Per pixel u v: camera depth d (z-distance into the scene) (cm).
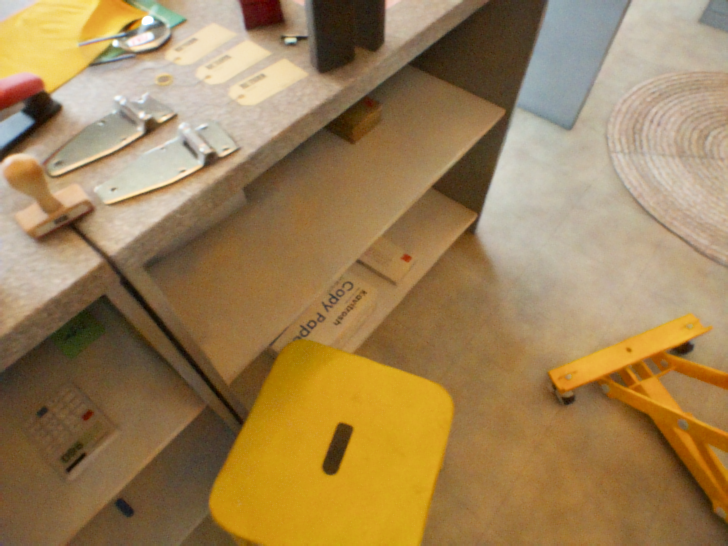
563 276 154.2
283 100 55.9
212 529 114.6
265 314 88.8
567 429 127.2
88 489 72.2
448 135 115.9
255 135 52.5
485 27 109.8
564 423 128.1
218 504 59.1
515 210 169.9
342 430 63.9
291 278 93.2
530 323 144.9
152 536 104.5
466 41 115.5
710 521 114.9
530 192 174.7
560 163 182.9
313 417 65.0
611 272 155.0
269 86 57.3
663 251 159.5
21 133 51.8
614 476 120.6
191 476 111.3
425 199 158.8
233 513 58.5
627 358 127.6
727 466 121.8
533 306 148.1
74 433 75.2
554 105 189.9
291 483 60.4
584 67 172.1
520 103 199.6
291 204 103.9
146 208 46.7
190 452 114.3
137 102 55.1
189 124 51.3
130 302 50.1
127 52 61.6
